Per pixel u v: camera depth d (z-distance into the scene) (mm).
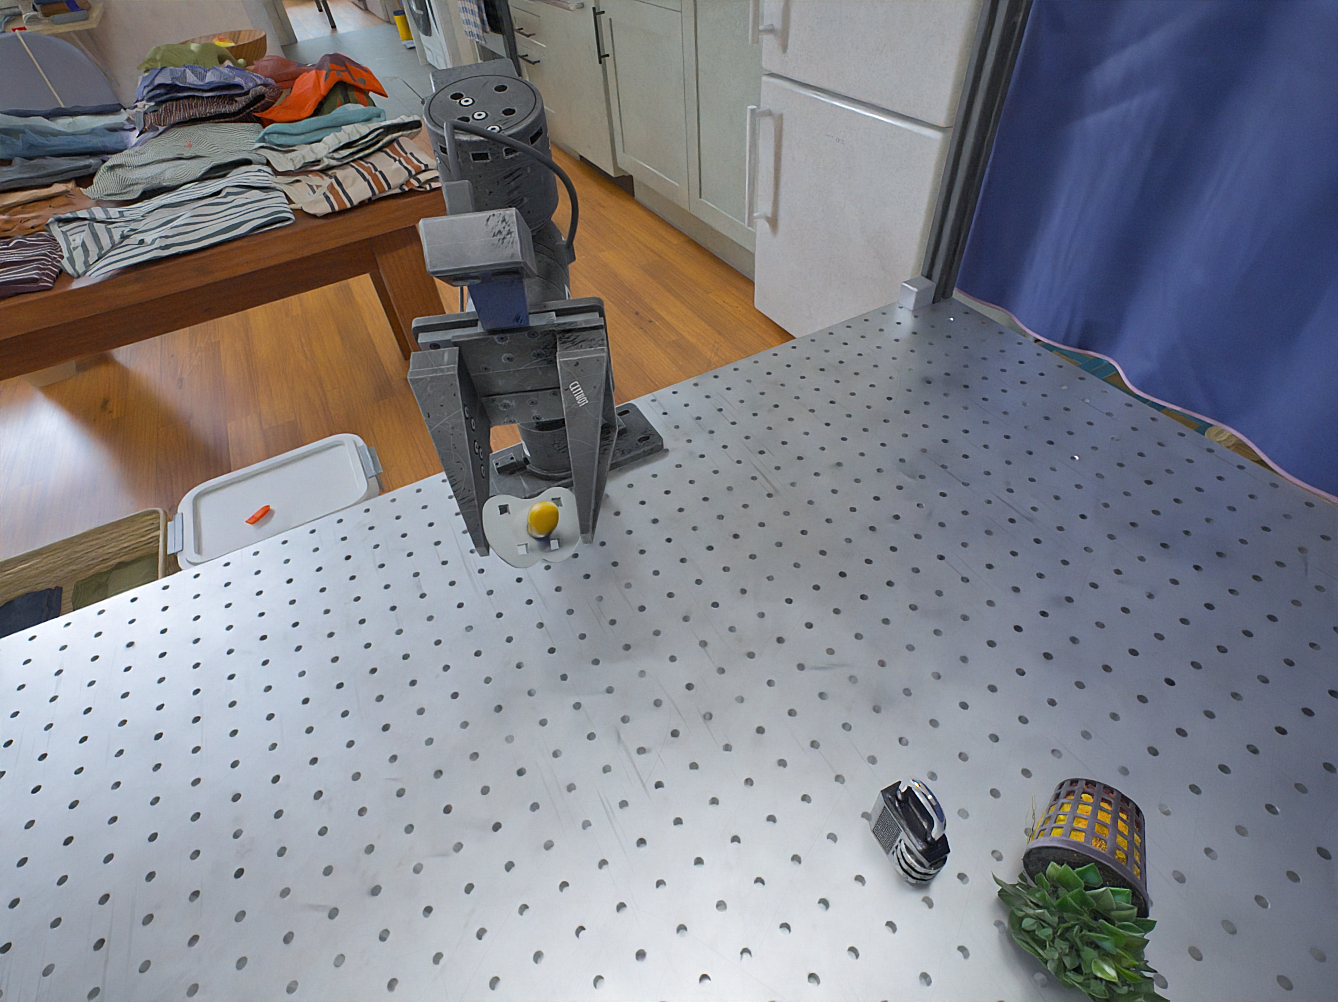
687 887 379
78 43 2961
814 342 746
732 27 1751
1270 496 538
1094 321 663
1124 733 417
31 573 1511
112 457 1884
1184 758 404
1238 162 517
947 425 631
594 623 510
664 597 521
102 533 1531
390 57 5241
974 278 763
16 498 1792
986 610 488
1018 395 652
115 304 918
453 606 533
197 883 404
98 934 390
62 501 1766
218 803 437
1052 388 655
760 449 630
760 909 368
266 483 1427
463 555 570
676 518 579
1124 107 561
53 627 555
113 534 1542
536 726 455
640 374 1934
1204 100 519
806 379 700
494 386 369
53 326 966
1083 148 606
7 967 383
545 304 344
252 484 1429
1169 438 593
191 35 3299
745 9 1680
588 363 327
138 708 493
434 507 615
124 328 1008
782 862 383
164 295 939
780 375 709
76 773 464
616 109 2517
